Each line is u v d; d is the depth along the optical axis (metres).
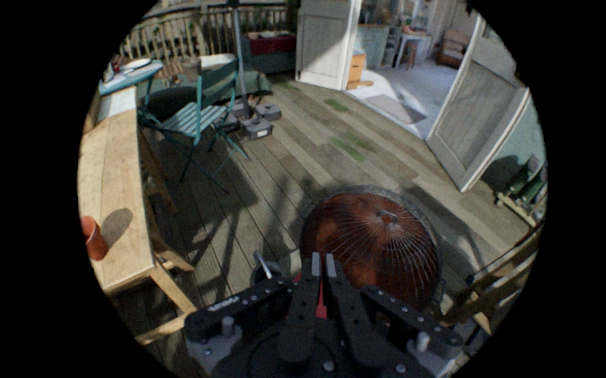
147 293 0.951
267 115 2.152
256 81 2.389
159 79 2.149
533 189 1.362
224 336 0.081
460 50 5.114
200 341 0.075
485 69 1.375
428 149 2.120
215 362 0.068
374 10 3.343
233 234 1.256
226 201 1.427
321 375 0.063
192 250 1.154
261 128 1.933
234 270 1.103
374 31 3.429
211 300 0.982
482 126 1.459
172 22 2.589
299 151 1.904
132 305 0.891
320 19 2.468
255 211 1.393
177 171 1.588
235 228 1.289
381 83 3.452
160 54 2.729
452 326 0.956
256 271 0.981
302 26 2.591
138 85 2.028
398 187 1.675
